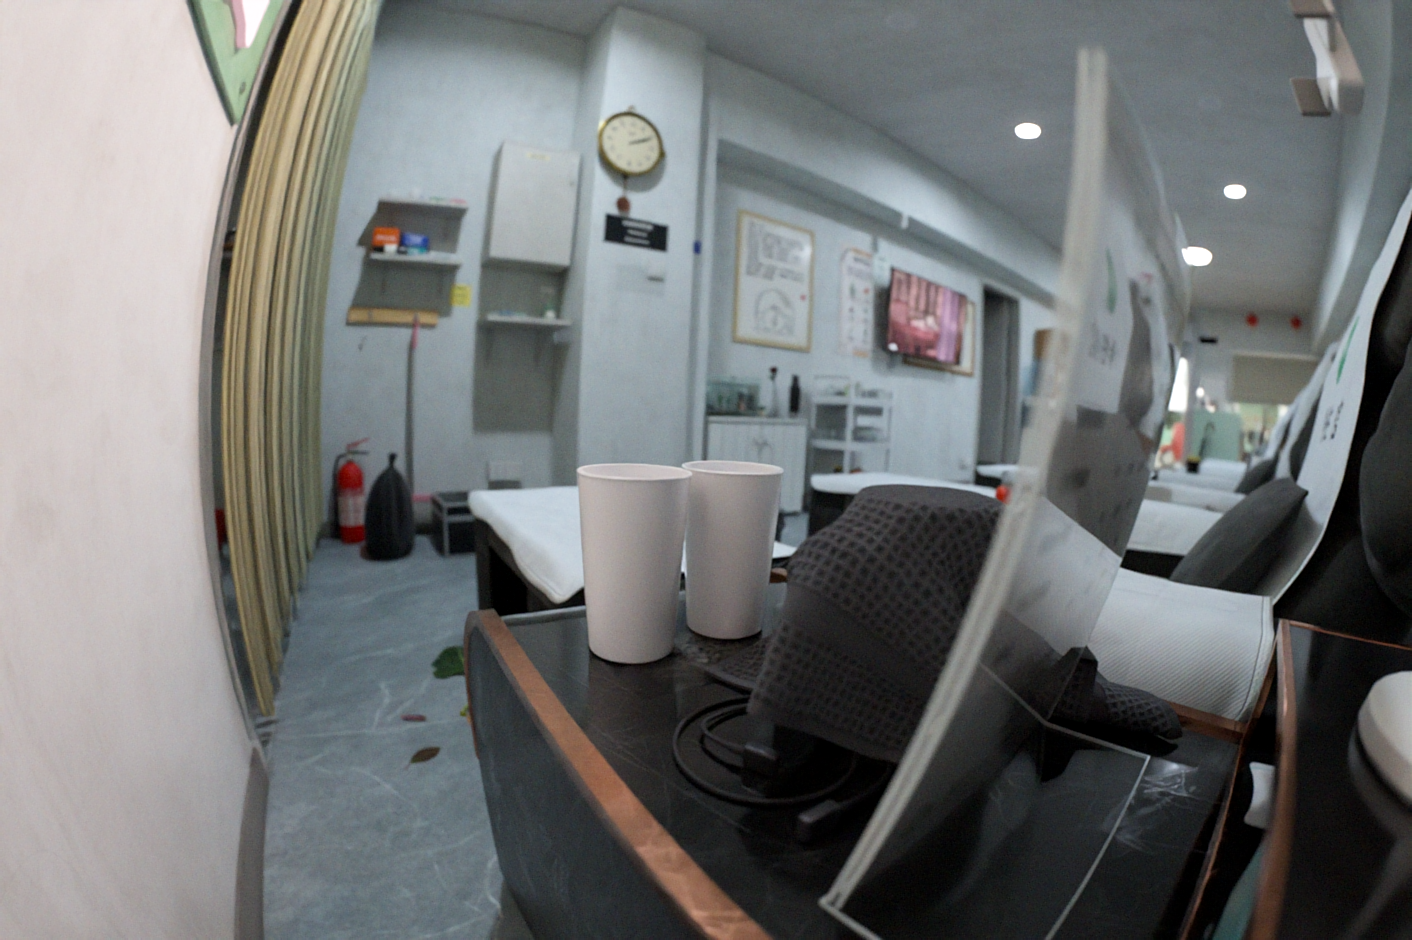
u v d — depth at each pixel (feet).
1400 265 0.708
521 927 1.745
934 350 14.375
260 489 2.783
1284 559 1.321
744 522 1.473
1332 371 1.562
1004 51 7.455
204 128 1.365
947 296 14.338
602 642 1.345
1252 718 0.697
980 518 0.913
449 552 7.012
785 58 9.053
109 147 0.698
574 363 8.277
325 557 6.378
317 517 6.017
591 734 1.017
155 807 0.868
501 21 7.491
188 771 1.218
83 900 0.309
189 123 1.200
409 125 7.079
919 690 0.942
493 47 7.539
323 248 5.419
